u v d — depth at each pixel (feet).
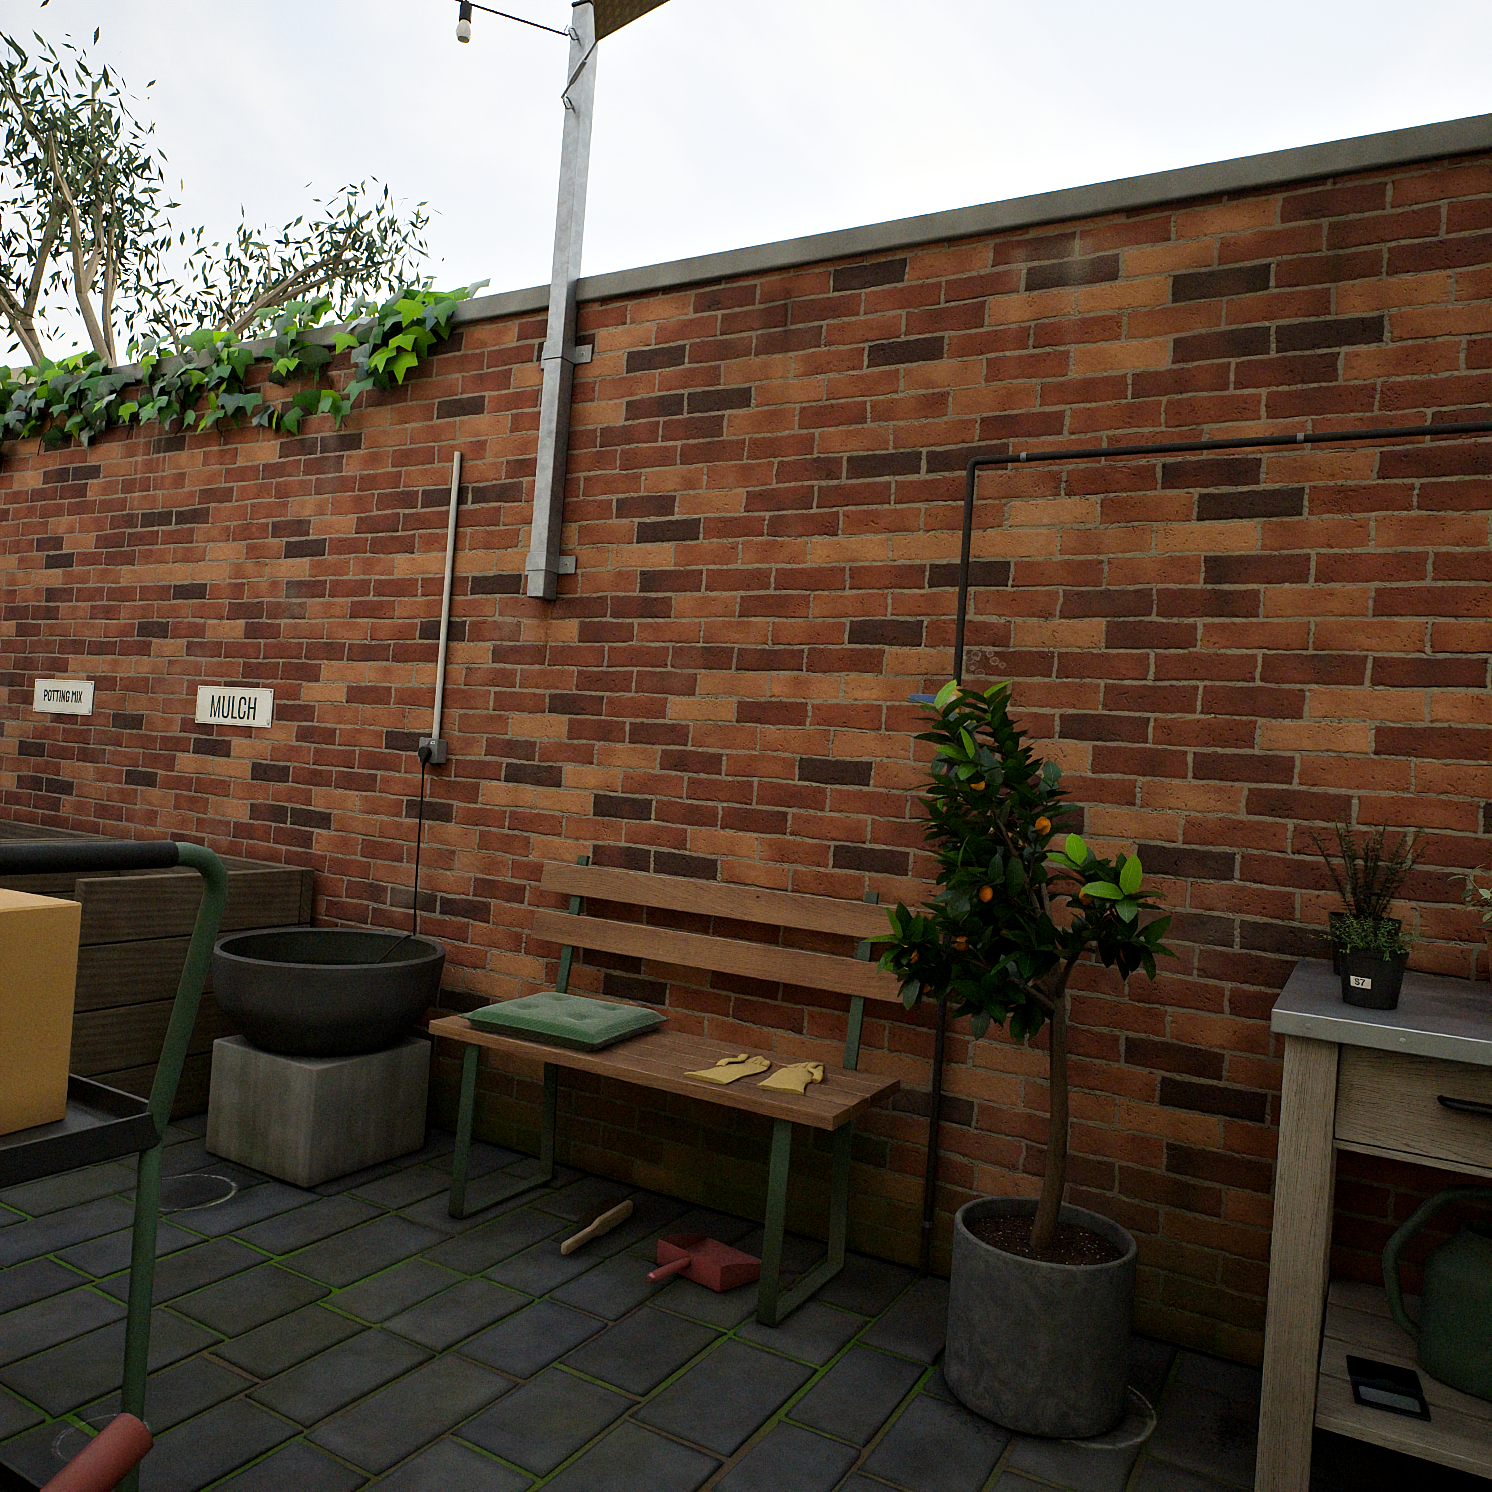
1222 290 7.839
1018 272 8.562
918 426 8.894
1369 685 7.275
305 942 10.840
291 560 12.412
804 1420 6.446
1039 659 8.331
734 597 9.630
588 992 10.154
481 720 10.941
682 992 9.674
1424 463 7.187
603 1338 7.188
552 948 10.377
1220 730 7.699
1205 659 7.770
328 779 11.940
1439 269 7.199
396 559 11.621
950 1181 8.447
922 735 6.756
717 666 9.676
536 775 10.575
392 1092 9.936
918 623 8.808
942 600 8.722
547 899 10.435
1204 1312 7.549
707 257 9.871
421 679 11.359
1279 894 7.467
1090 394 8.249
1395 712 7.195
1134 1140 7.828
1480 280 7.085
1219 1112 7.573
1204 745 7.744
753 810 9.431
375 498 11.820
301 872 11.683
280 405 12.644
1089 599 8.176
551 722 10.521
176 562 13.415
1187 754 7.795
